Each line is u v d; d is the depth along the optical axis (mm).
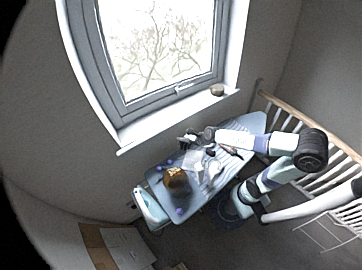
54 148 257
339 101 1229
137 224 986
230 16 695
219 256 838
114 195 641
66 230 242
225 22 719
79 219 414
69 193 355
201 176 569
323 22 945
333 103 1312
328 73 1216
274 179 401
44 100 184
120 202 721
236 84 981
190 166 715
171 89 762
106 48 385
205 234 1013
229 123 1013
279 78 1807
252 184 525
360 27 602
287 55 1531
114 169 555
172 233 987
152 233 949
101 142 435
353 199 143
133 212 935
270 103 1232
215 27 706
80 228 361
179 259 784
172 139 795
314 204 255
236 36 751
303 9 1035
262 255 818
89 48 318
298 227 918
